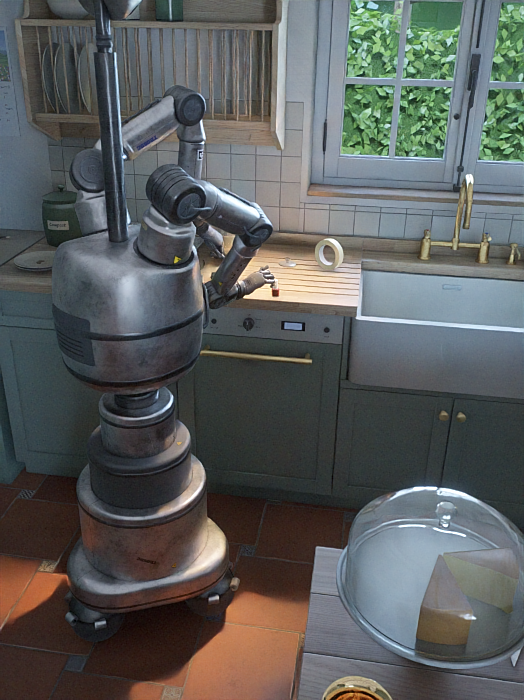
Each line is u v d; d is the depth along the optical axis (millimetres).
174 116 1890
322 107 2771
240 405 2579
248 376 2520
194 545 2106
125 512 1970
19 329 2579
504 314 2728
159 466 1949
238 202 1795
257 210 1892
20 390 2708
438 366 2339
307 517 2724
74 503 2778
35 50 2586
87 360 1748
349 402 2491
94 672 2070
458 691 979
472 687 986
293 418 2567
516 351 2271
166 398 2005
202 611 2195
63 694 2001
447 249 2804
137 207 2957
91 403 2681
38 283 2455
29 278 2491
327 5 2612
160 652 2138
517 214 2728
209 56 2607
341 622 1088
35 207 3043
